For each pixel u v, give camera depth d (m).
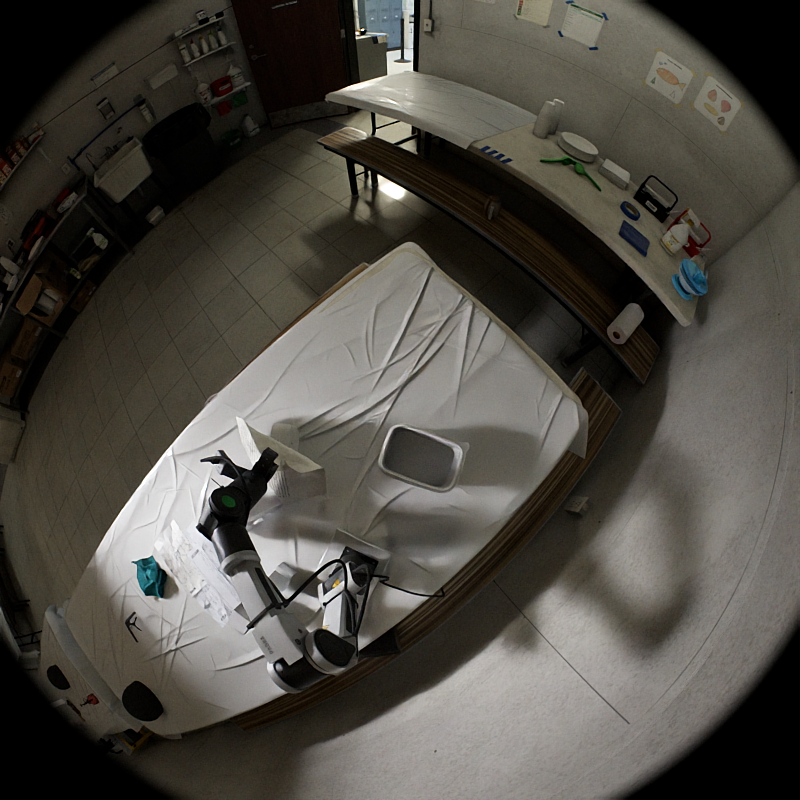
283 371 0.795
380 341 0.813
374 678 0.903
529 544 1.073
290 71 1.602
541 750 0.224
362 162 1.447
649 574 0.444
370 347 0.809
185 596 0.631
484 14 0.696
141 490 0.697
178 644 0.577
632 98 0.678
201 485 0.720
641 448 0.870
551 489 0.996
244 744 0.648
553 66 0.836
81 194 1.027
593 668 0.349
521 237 1.272
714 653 0.138
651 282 0.897
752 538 0.226
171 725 0.427
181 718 0.457
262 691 0.548
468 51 1.059
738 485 0.344
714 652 0.140
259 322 1.656
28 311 1.085
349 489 0.721
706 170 0.649
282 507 0.709
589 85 0.803
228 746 0.638
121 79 0.657
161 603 0.616
